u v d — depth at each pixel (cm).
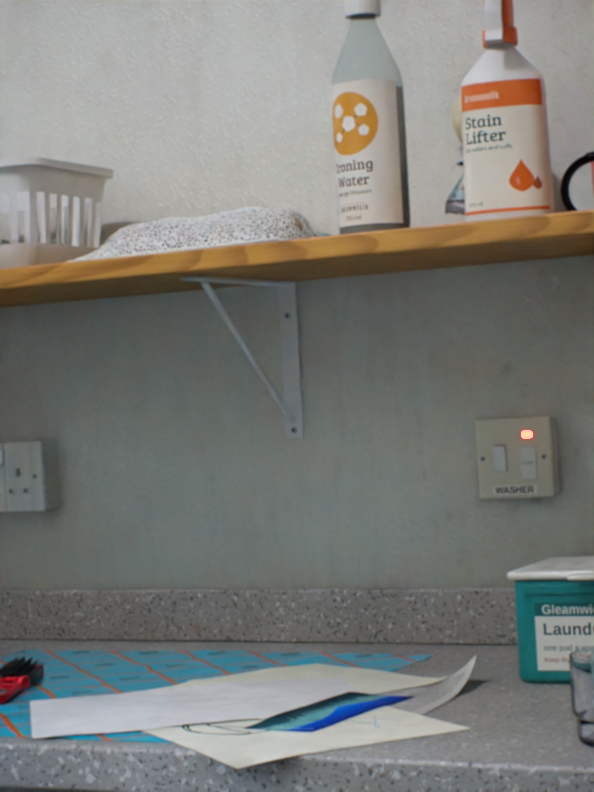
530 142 180.0
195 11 219.4
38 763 156.5
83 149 227.1
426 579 207.5
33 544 231.8
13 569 233.3
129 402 224.9
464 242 175.5
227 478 218.9
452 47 204.7
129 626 223.5
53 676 195.9
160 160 222.1
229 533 218.9
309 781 144.8
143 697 176.7
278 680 182.2
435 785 139.9
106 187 225.7
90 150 226.6
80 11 226.8
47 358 230.2
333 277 210.3
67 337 228.8
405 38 207.2
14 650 220.8
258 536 217.2
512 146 180.2
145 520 224.2
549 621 173.1
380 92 185.1
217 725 159.5
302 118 213.3
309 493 214.0
